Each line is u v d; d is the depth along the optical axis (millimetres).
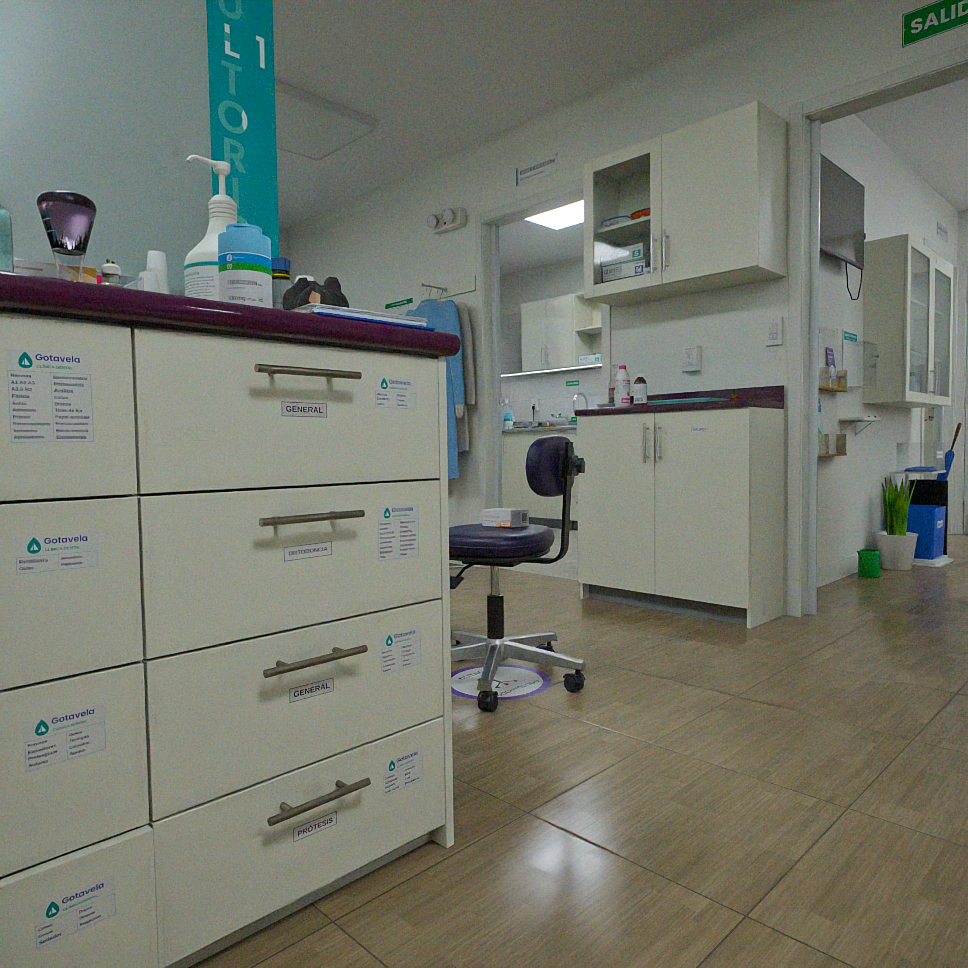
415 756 1229
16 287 779
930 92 3584
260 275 1108
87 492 856
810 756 1645
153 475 909
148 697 912
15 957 804
